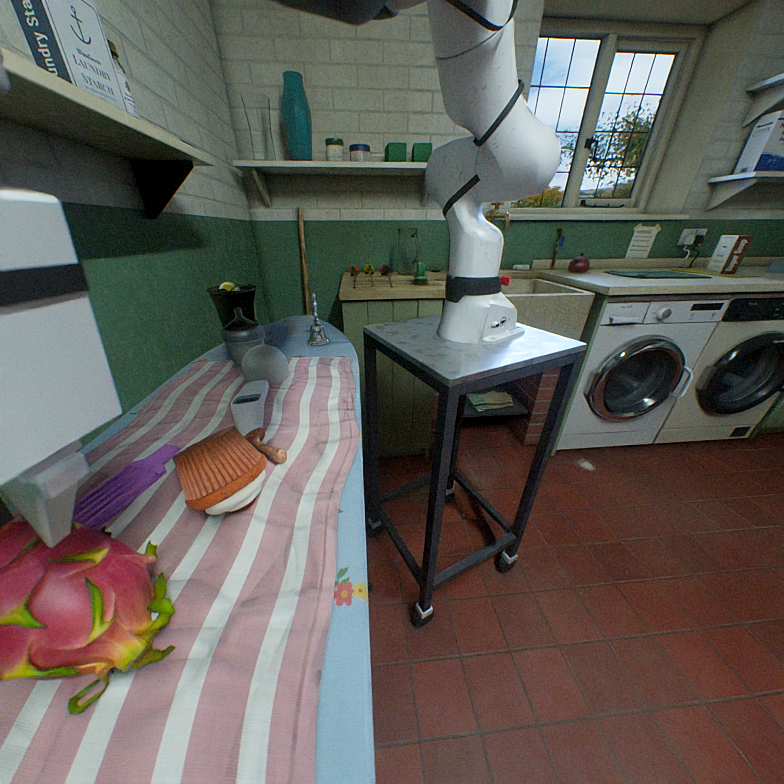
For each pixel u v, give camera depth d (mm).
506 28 400
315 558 248
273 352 527
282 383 535
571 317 1284
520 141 489
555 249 1667
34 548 167
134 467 331
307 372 576
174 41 899
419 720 760
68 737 161
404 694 803
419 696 799
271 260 1598
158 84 813
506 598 1011
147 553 214
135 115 564
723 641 903
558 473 1528
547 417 782
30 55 486
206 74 1094
